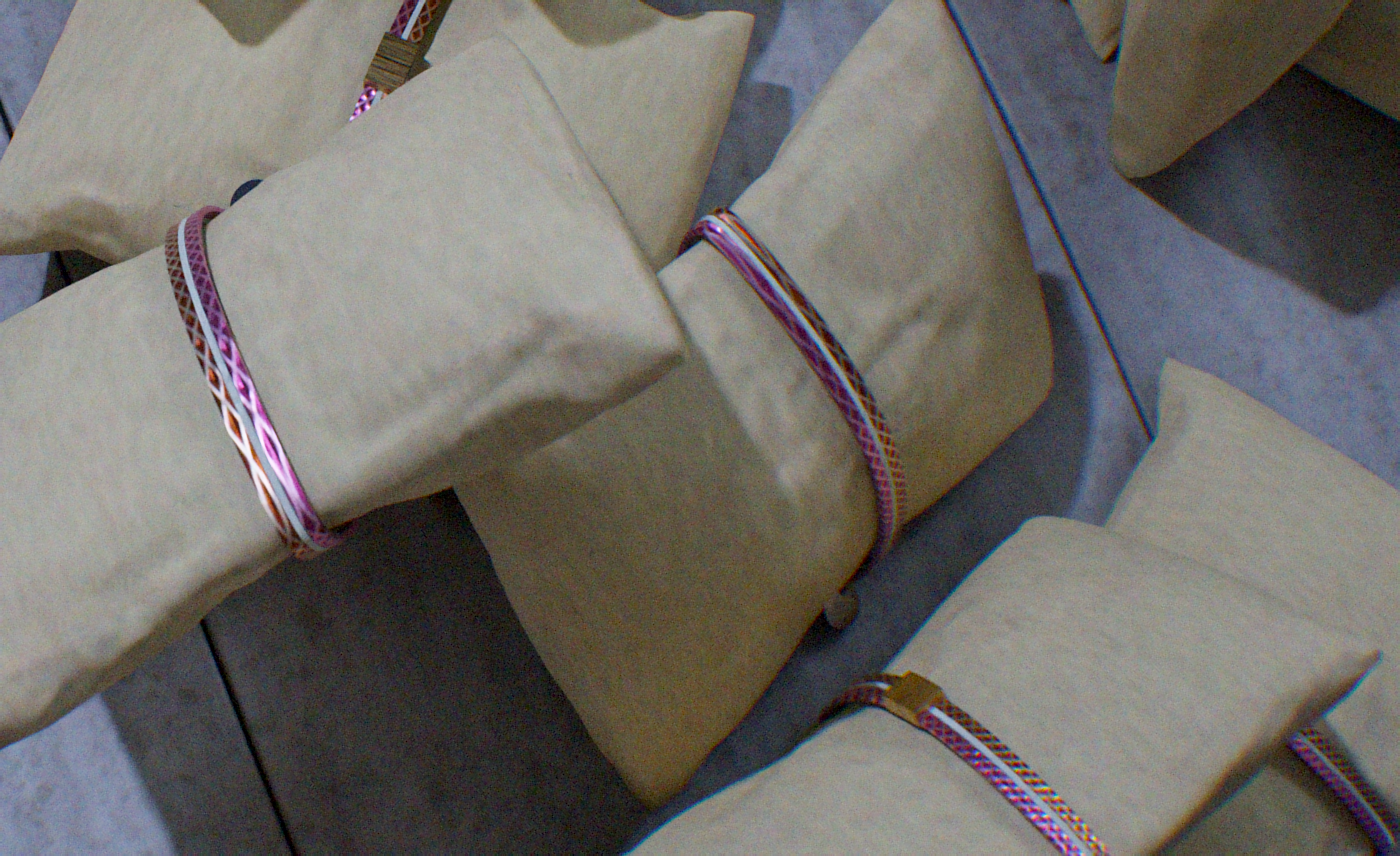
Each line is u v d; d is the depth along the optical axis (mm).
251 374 347
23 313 399
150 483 344
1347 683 339
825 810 363
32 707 342
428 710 430
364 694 431
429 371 332
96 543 343
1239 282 458
